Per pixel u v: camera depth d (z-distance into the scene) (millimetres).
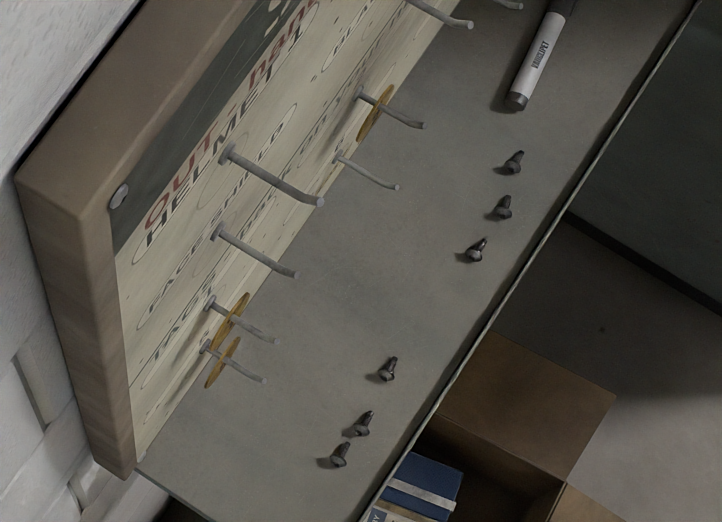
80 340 702
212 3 529
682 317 2165
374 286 1211
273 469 1172
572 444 1902
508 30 1270
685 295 2174
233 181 736
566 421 1899
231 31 541
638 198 1959
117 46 525
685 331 2160
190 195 656
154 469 1172
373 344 1198
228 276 931
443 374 1191
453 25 804
